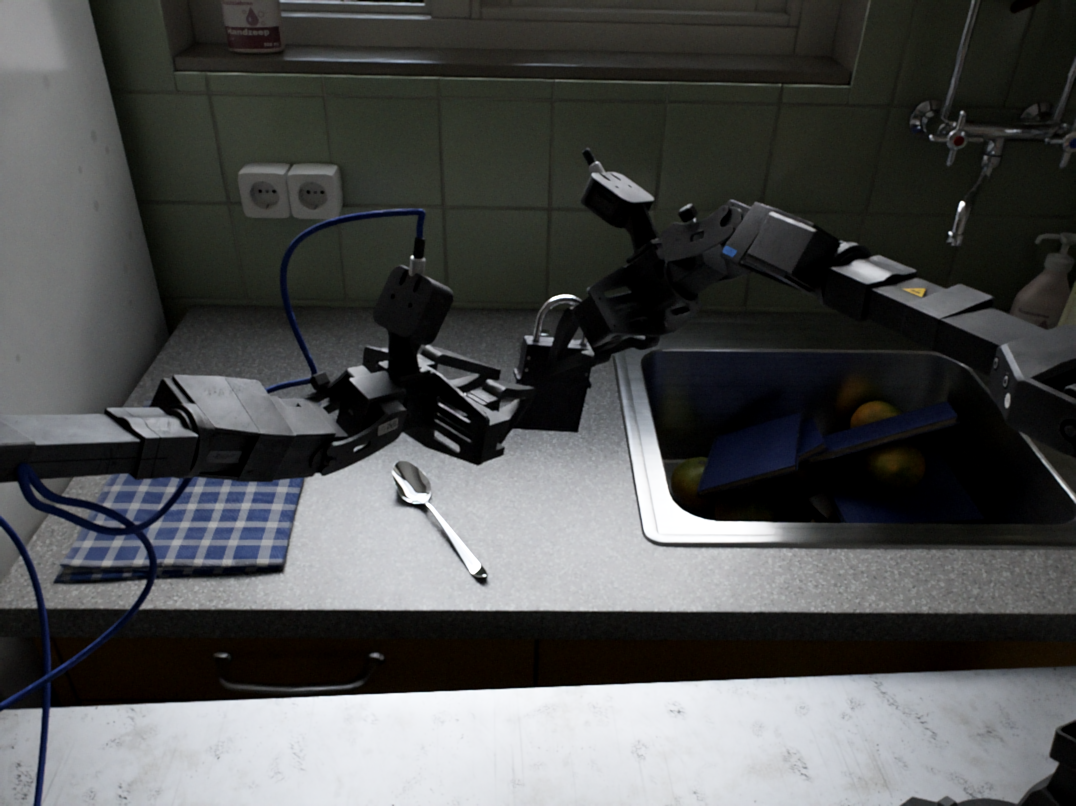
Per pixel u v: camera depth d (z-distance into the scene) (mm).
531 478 996
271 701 783
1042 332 476
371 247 1285
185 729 757
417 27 1212
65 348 1014
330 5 1225
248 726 761
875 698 801
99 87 1089
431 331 635
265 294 1325
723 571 878
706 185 1240
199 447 522
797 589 860
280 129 1187
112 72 1143
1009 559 903
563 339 747
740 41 1229
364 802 704
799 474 1227
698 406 1297
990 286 1336
